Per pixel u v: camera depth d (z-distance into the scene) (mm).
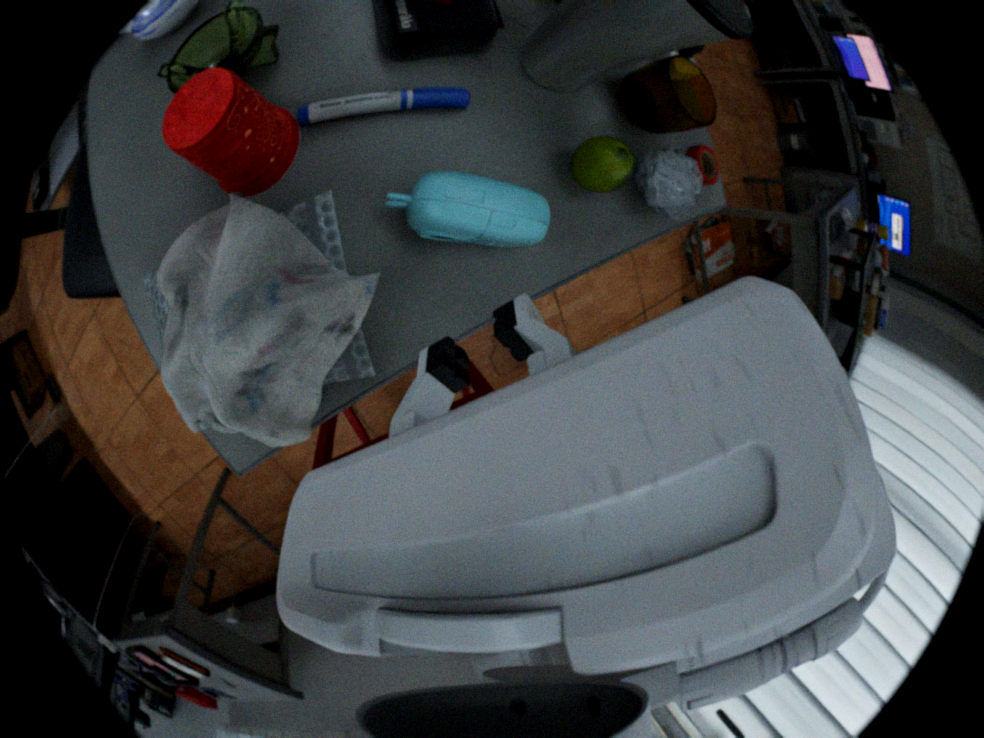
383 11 126
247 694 422
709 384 57
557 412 75
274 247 129
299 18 114
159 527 803
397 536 81
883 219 798
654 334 70
